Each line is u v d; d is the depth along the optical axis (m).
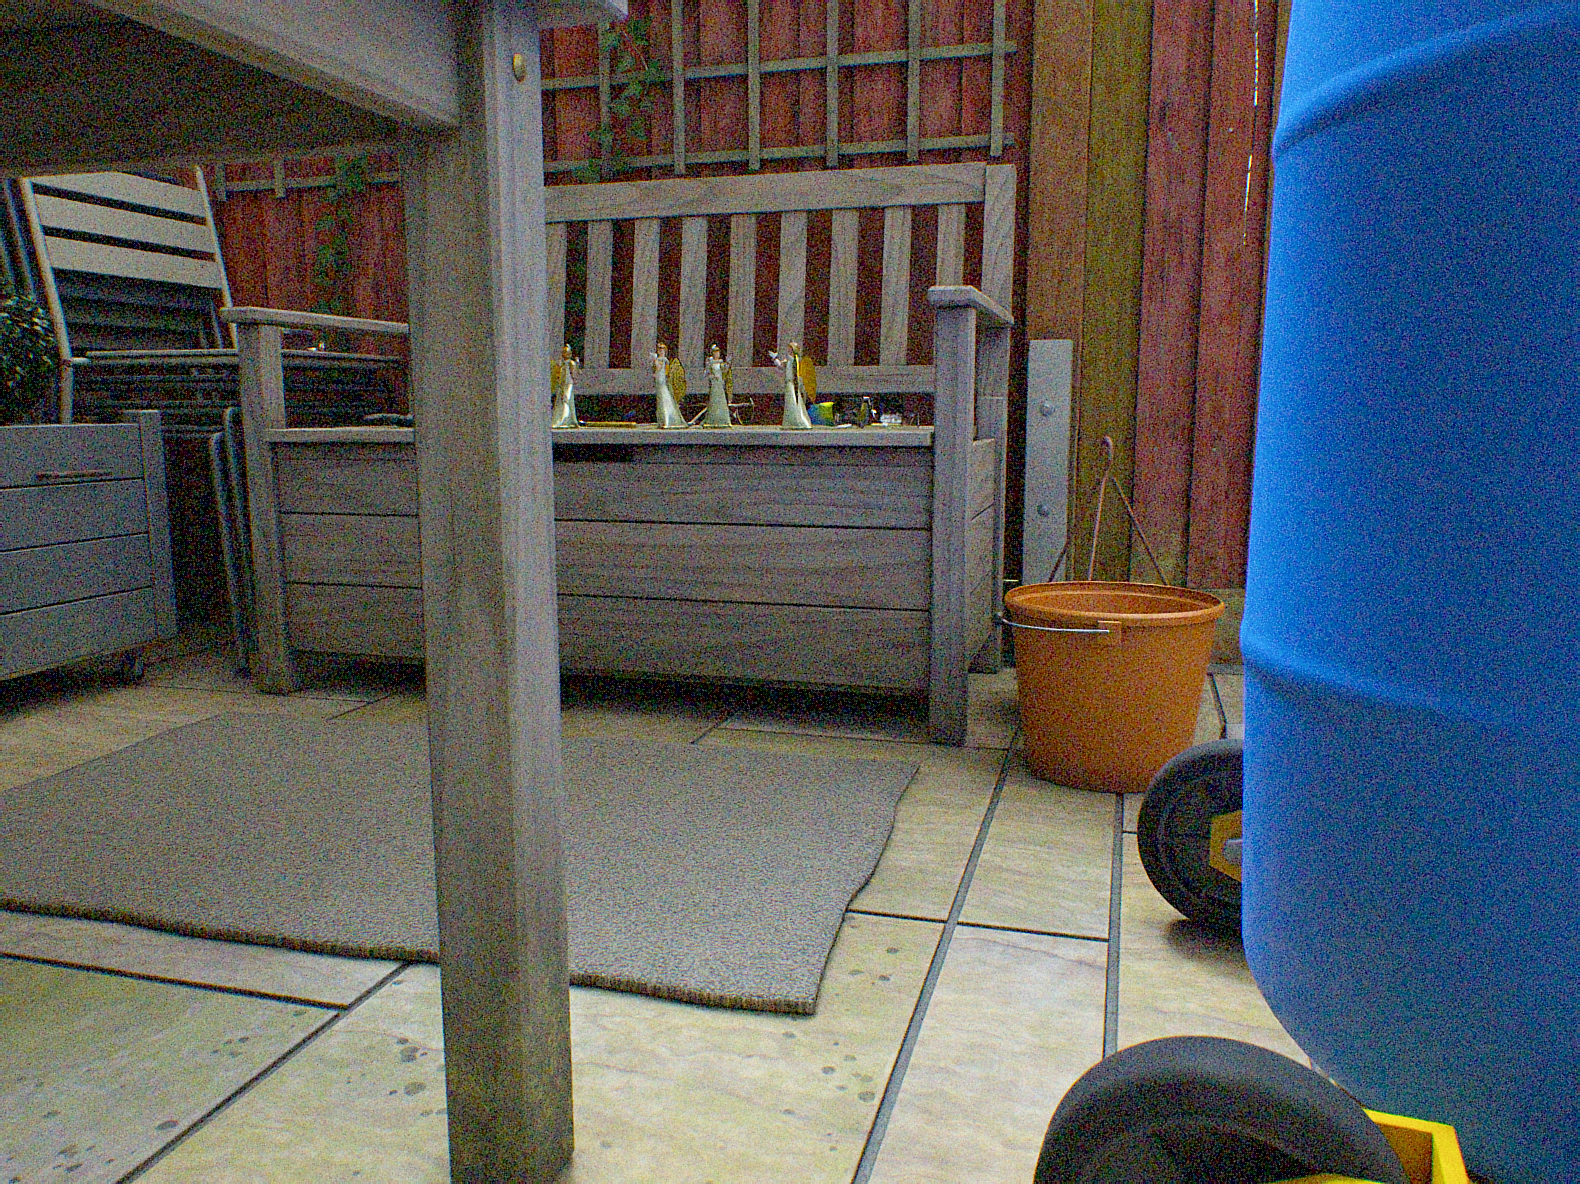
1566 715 0.550
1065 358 2.124
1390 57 0.605
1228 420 2.159
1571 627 0.546
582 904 1.173
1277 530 0.719
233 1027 0.953
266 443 1.984
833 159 2.256
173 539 2.753
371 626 2.000
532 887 0.717
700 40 2.310
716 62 2.312
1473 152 0.565
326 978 1.036
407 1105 0.848
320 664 2.295
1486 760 0.581
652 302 2.314
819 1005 0.988
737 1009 0.982
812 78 2.266
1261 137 2.082
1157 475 2.204
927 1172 0.773
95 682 2.148
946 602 1.712
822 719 1.885
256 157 0.714
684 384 1.835
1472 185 0.567
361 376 2.625
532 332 0.690
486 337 0.659
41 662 1.903
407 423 2.012
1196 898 1.114
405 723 1.863
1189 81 2.096
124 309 2.450
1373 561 0.629
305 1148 0.799
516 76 0.659
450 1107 0.743
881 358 2.195
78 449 1.954
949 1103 0.849
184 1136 0.820
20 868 1.260
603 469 1.844
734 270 2.268
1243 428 2.158
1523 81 0.543
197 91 0.707
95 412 2.242
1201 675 1.528
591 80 2.371
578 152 2.417
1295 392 0.695
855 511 1.745
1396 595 0.616
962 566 1.698
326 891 1.204
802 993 0.986
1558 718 0.552
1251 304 2.125
